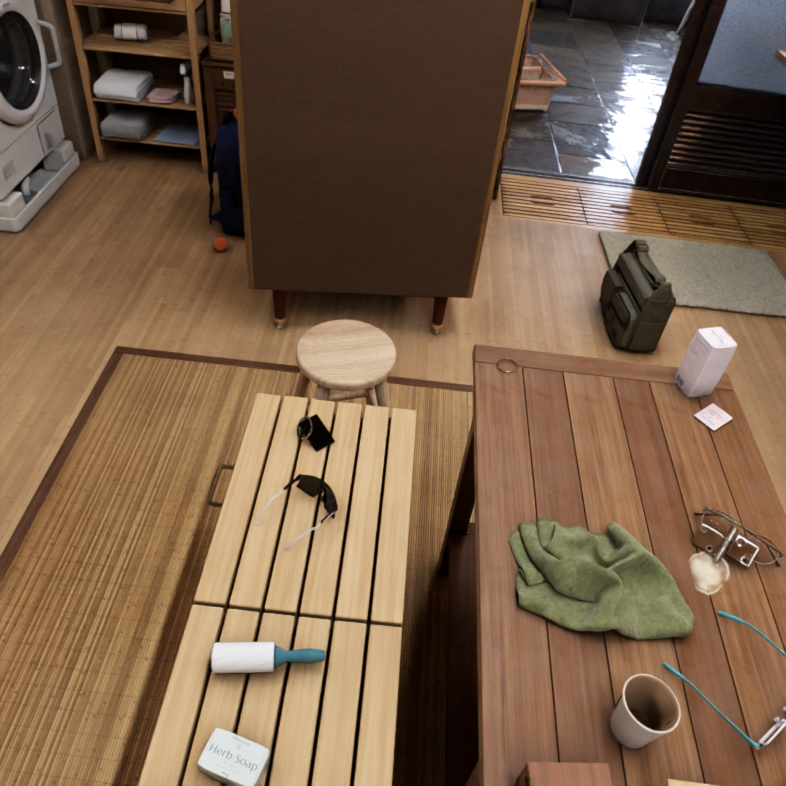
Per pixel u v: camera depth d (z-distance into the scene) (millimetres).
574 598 946
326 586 1276
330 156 1996
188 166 3300
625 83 4739
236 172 2685
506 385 1272
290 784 1029
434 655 1646
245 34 1753
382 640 1209
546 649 904
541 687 867
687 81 3159
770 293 2924
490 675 872
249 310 2538
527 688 864
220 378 2266
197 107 3053
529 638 914
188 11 2777
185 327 2437
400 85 1864
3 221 2739
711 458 1183
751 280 2987
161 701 1511
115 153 3337
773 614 971
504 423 1201
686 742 830
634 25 5865
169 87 3210
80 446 2010
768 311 2810
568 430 1202
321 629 1214
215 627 1199
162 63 3245
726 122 3294
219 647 1125
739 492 1133
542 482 1112
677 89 3231
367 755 1069
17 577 1693
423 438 2155
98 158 3252
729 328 2726
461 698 1377
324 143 1968
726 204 3521
